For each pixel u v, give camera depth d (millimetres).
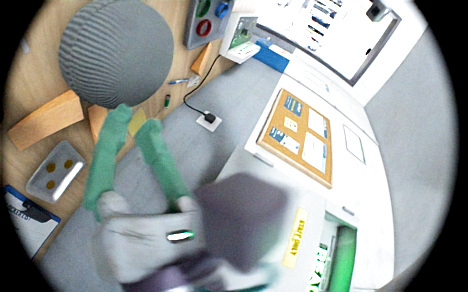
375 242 550
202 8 390
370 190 777
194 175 527
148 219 77
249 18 659
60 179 236
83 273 228
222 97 812
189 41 416
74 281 200
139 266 53
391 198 801
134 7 145
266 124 754
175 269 60
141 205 413
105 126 106
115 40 138
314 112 1008
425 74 717
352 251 336
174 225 88
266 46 1164
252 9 717
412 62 910
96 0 130
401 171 810
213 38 533
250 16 660
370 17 295
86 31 121
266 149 685
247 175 55
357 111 1513
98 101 182
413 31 784
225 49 694
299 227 335
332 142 867
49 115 155
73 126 236
